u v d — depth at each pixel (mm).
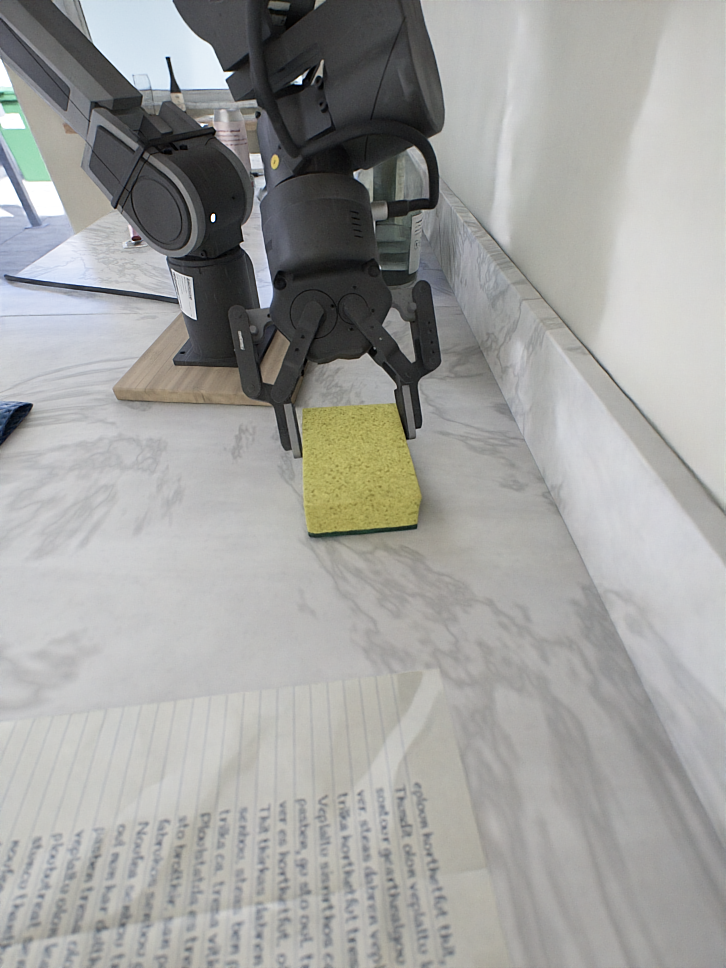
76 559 261
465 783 179
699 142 187
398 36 221
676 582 182
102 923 150
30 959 145
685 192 196
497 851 163
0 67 5418
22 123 5314
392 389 392
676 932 148
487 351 420
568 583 246
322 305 289
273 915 152
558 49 306
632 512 209
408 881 157
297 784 179
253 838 167
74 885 157
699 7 185
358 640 223
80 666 215
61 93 294
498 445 334
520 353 339
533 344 315
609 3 247
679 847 164
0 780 181
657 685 195
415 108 237
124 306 529
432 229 666
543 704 200
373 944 146
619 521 219
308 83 260
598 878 158
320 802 174
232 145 840
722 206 177
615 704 200
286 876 159
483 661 215
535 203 350
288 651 219
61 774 182
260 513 286
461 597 240
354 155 264
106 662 216
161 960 144
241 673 212
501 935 148
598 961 143
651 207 218
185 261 342
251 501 294
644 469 199
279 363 400
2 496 299
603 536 234
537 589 244
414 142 248
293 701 202
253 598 241
